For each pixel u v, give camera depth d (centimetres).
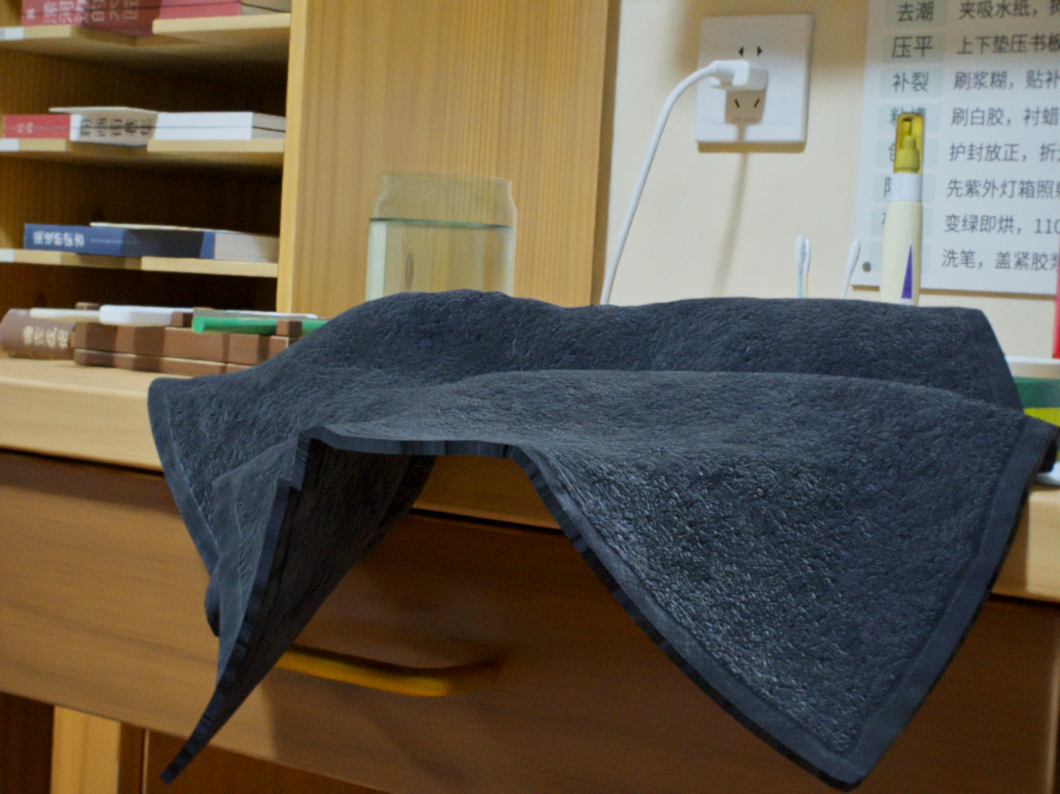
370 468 63.6
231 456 76.0
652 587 55.8
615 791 68.4
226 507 72.8
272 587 59.8
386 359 76.5
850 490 59.7
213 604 71.4
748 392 64.0
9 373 88.6
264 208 164.7
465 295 76.6
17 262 146.9
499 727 71.4
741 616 56.8
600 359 73.8
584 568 69.1
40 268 148.5
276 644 62.5
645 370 72.8
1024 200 126.8
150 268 129.3
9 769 93.5
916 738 61.5
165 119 130.1
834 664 56.5
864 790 62.6
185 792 116.3
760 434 61.6
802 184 137.0
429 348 76.5
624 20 145.9
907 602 57.5
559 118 140.9
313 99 122.0
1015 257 127.2
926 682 55.9
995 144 128.0
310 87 121.7
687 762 66.6
